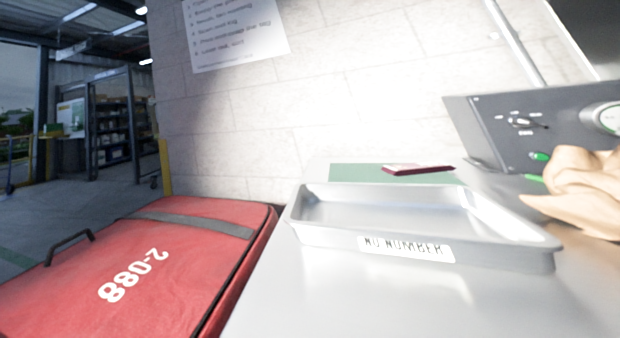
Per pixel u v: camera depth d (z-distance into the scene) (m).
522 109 0.377
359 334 0.152
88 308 0.313
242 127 0.787
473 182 0.362
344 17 0.684
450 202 0.293
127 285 0.345
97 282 0.356
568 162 0.279
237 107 0.808
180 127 0.917
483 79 0.520
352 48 0.660
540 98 0.370
